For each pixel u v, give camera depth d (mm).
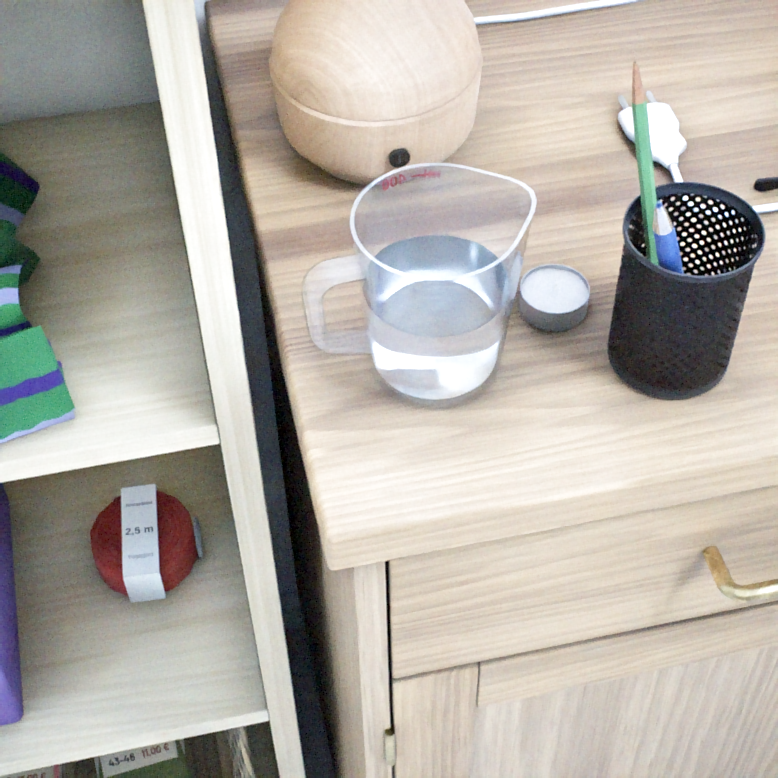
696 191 694
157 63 615
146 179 962
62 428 814
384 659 802
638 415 716
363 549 679
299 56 778
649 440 704
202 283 723
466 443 705
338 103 776
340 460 699
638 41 932
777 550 807
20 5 939
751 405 719
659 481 691
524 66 916
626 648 859
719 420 713
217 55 931
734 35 935
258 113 887
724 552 795
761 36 934
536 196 830
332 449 704
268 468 1423
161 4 593
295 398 729
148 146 986
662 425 711
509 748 946
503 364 741
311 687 1592
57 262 908
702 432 707
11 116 1004
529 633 817
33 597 1162
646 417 715
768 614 866
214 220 692
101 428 814
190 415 819
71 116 1010
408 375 702
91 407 825
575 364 740
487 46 931
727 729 1003
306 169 850
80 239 922
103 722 1085
